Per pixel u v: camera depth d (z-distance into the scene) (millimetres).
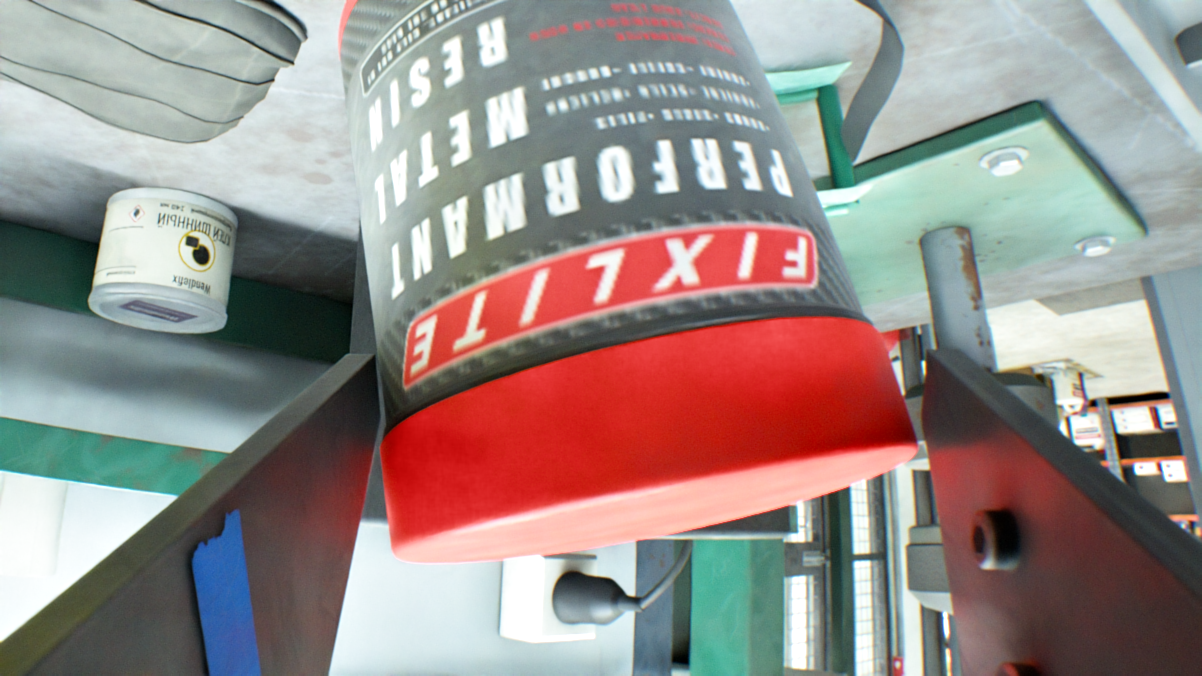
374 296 121
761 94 105
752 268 86
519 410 86
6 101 359
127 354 552
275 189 432
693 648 427
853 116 264
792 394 77
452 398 94
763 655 400
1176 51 215
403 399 106
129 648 60
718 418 77
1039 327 3384
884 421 79
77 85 318
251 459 84
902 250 400
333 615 100
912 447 84
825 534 2491
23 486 379
